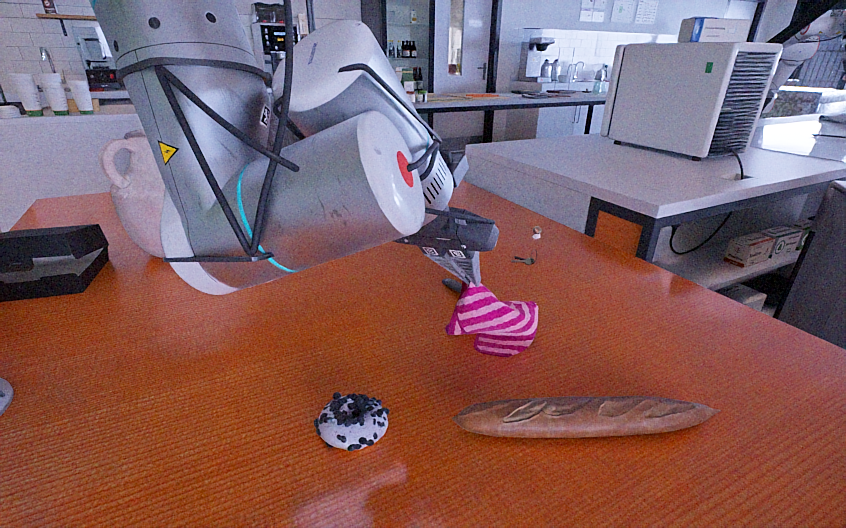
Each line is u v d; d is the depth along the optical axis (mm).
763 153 1598
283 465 489
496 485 470
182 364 643
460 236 521
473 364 653
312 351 676
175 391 592
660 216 1031
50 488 459
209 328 727
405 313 778
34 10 3549
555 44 5983
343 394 592
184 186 343
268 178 320
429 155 401
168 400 577
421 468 488
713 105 1363
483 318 673
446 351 681
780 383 625
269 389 598
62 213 1221
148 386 600
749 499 460
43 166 2229
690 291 867
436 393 596
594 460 501
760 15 7730
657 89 1510
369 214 316
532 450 512
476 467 490
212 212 344
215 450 506
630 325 754
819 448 521
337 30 361
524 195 1426
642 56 1533
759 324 763
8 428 530
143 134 923
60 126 2198
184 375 621
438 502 451
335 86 335
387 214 316
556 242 1084
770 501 458
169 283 865
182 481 469
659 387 613
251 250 331
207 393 589
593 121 6001
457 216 451
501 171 1507
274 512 439
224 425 540
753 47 1317
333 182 311
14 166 2177
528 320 670
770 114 3944
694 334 732
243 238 329
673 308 807
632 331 738
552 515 440
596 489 468
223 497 453
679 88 1443
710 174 1297
